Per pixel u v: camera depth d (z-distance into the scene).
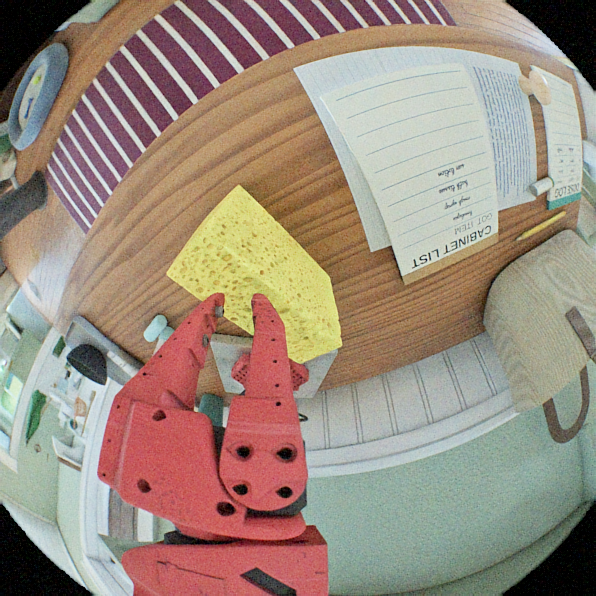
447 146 0.116
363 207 0.166
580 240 0.109
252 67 0.088
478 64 0.053
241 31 0.356
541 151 0.087
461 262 0.201
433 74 0.075
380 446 0.295
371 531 0.194
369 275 0.215
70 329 0.272
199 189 0.151
